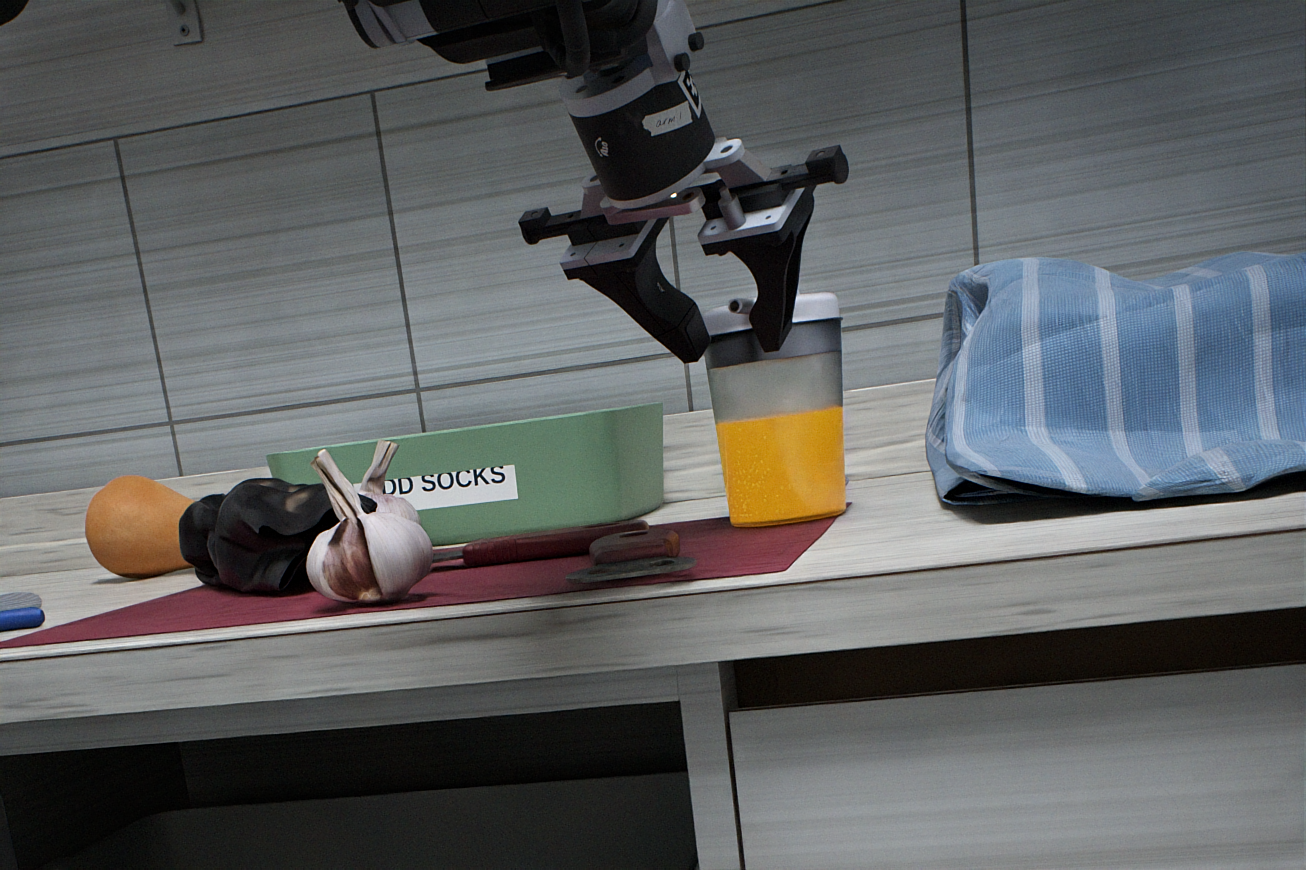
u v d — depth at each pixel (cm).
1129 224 109.9
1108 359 80.4
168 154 123.7
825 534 81.7
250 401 127.4
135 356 128.6
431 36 59.2
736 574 69.1
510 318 121.0
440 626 69.8
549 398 121.9
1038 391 81.8
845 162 75.8
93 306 128.3
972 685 70.8
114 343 128.7
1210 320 79.5
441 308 122.0
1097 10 107.1
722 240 78.5
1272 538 61.3
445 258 120.9
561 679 71.4
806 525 87.0
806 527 85.9
